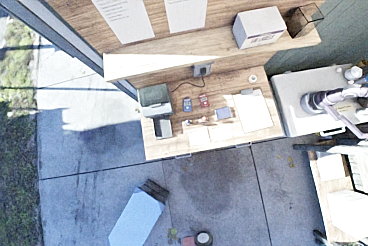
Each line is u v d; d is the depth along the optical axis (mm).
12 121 1909
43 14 337
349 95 609
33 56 2058
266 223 1527
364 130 1167
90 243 1607
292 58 875
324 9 486
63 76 1961
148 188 1449
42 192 1734
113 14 365
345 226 1150
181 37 489
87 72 1941
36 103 1936
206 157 1673
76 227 1644
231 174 1628
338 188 1329
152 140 836
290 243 1476
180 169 1672
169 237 1564
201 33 487
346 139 1279
